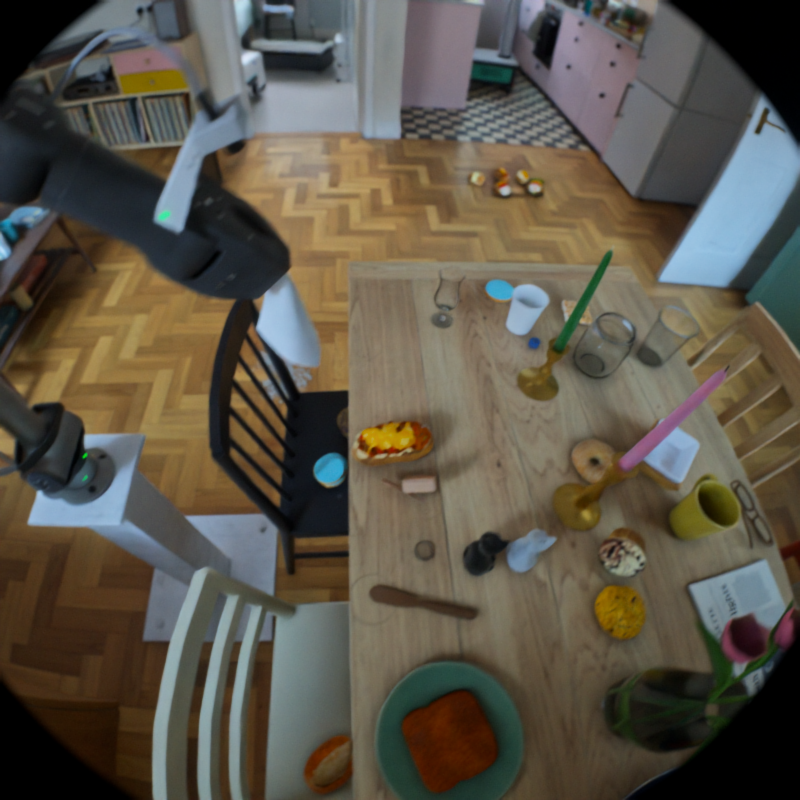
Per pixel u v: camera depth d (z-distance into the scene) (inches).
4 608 46.10
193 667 20.02
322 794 26.24
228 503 57.13
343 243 93.15
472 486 28.84
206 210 13.27
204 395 67.47
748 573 25.13
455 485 28.83
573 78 137.44
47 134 9.80
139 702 42.22
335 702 30.05
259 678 44.96
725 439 31.96
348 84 157.85
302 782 26.65
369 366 34.71
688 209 113.76
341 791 26.44
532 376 34.13
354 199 104.39
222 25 98.42
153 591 49.25
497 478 29.28
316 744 28.25
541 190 109.00
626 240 100.55
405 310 38.86
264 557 52.70
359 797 18.36
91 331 74.71
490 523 27.35
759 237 79.97
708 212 76.08
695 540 26.38
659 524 27.60
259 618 27.62
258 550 53.17
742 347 80.52
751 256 84.44
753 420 69.48
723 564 25.90
